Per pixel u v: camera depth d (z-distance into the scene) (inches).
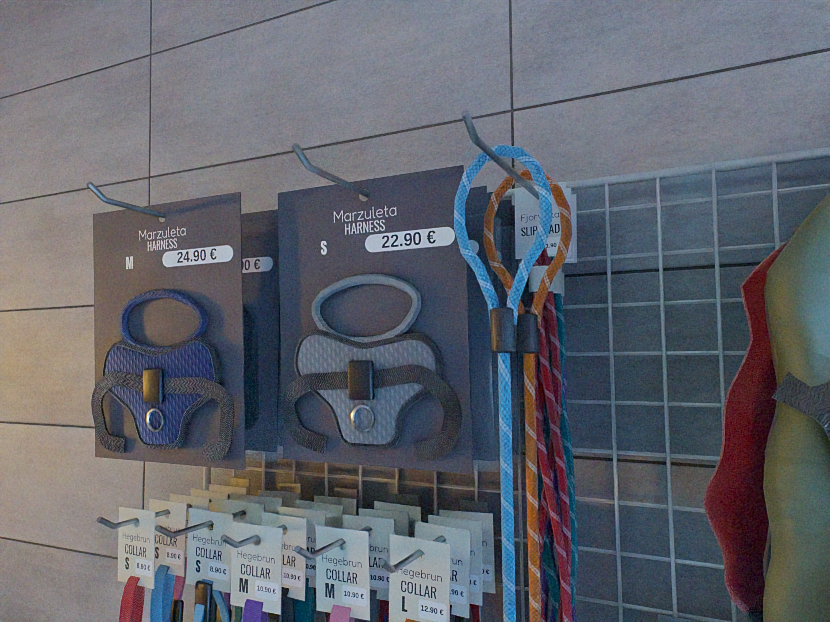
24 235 44.17
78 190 41.91
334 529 23.62
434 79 30.65
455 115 30.04
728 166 23.43
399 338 21.52
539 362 23.62
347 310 22.93
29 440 42.70
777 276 13.50
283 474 33.35
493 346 18.78
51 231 42.91
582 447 26.59
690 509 23.53
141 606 27.07
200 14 37.83
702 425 24.63
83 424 40.45
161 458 25.81
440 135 30.34
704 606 24.28
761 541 17.77
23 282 43.94
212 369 24.19
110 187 40.56
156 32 39.42
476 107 29.59
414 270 21.75
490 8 29.55
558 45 28.00
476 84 29.65
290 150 34.32
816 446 12.79
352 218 22.89
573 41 27.72
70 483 40.67
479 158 19.33
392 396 21.59
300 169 33.95
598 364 26.48
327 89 33.44
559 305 23.62
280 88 34.85
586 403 25.43
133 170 39.70
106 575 38.75
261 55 35.58
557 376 22.66
